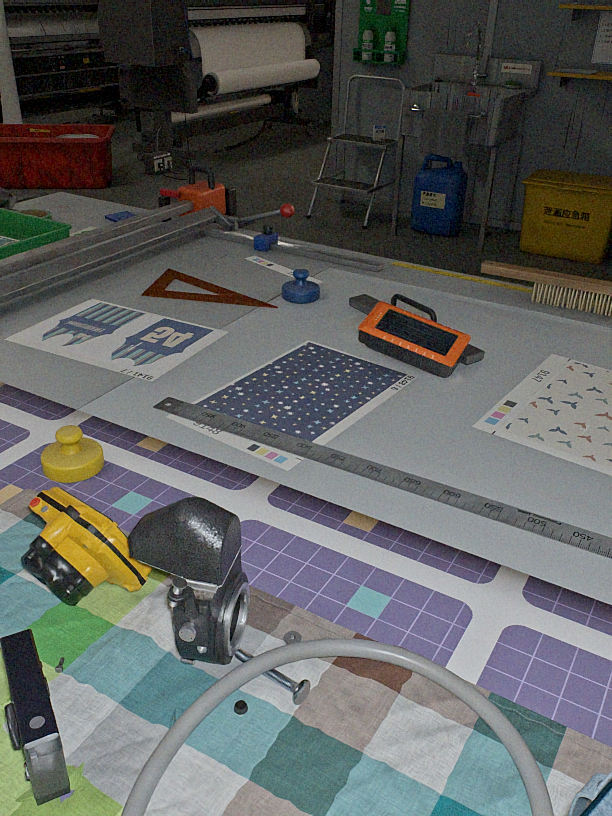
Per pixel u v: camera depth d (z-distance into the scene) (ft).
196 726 1.973
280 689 2.103
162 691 2.105
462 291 4.884
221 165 21.120
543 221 14.574
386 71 16.330
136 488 2.931
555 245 14.683
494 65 15.098
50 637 2.265
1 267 4.540
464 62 15.357
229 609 2.083
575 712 2.085
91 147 17.933
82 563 2.259
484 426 3.406
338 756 1.944
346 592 2.465
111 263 5.175
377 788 1.871
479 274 13.828
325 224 16.370
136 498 2.875
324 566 2.570
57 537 2.215
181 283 4.879
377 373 3.837
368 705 2.075
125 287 4.791
